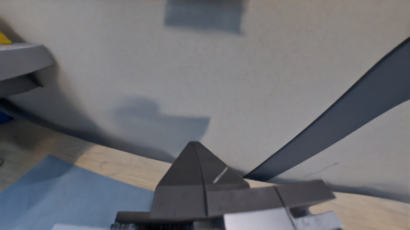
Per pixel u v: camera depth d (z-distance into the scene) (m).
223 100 0.116
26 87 0.136
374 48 0.061
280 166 0.187
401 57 0.059
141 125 0.179
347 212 0.157
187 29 0.078
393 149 0.116
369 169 0.155
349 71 0.073
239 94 0.107
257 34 0.072
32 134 0.214
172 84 0.113
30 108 0.237
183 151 0.086
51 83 0.149
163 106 0.138
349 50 0.065
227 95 0.111
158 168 0.198
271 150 0.162
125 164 0.197
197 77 0.103
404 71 0.063
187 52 0.089
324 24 0.060
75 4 0.074
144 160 0.207
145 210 0.149
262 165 0.195
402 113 0.084
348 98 0.084
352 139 0.118
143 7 0.072
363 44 0.061
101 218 0.134
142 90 0.126
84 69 0.119
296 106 0.104
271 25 0.067
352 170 0.165
